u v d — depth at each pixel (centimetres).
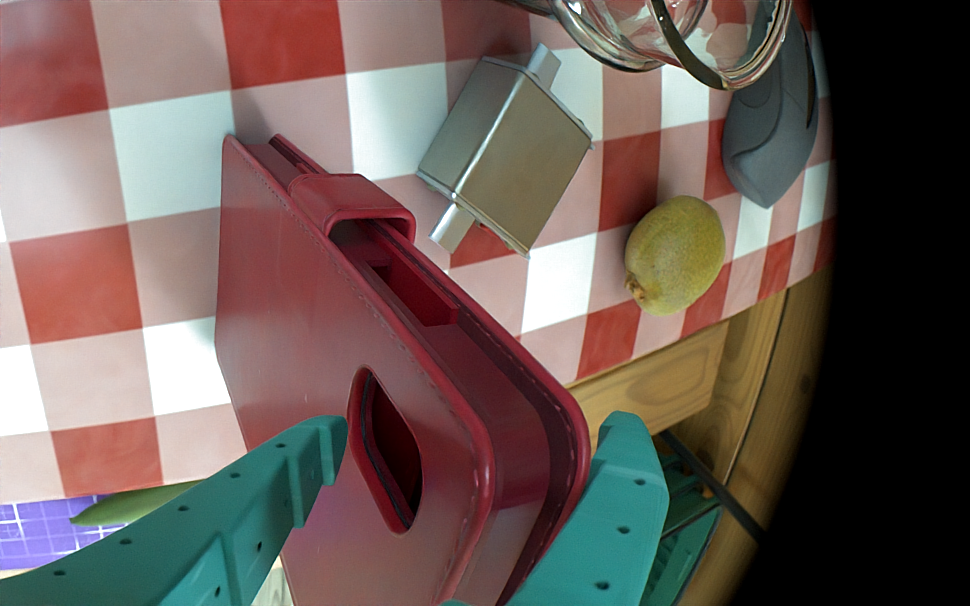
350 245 13.2
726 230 22.3
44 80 22.3
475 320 9.5
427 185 22.4
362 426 11.2
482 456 6.6
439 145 21.6
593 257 23.2
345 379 11.5
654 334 24.2
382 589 8.9
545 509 6.9
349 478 10.9
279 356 16.0
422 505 8.0
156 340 25.0
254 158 18.9
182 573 7.4
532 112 18.8
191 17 21.5
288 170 18.6
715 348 55.9
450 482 7.3
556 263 23.3
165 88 22.2
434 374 8.1
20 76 22.3
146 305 24.5
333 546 11.3
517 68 18.8
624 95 21.0
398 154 22.4
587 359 24.7
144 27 21.7
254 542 8.5
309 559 12.6
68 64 22.1
